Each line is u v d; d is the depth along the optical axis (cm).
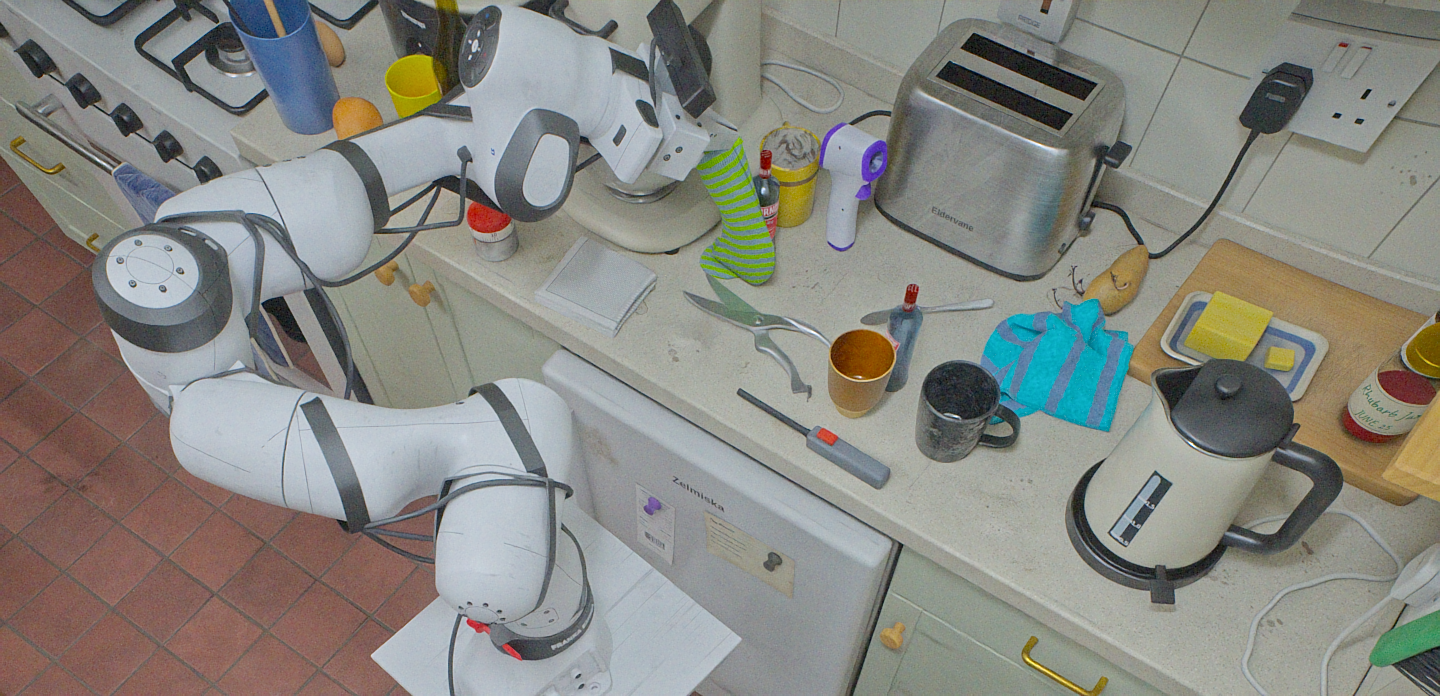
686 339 133.6
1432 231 123.9
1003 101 124.6
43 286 259.5
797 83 151.8
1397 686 102.0
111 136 176.7
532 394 97.3
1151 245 137.6
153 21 165.0
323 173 97.0
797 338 133.2
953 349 131.7
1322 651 113.7
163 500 233.8
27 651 219.4
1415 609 98.5
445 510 94.3
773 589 147.7
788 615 151.4
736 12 129.4
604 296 134.3
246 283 95.9
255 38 137.3
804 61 152.7
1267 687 112.2
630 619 130.3
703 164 119.1
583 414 141.8
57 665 218.0
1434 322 120.8
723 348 132.9
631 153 105.0
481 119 100.9
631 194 138.1
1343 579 117.2
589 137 107.6
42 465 238.4
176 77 158.7
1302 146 124.0
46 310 256.4
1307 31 113.3
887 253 138.4
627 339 133.9
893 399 128.9
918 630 144.8
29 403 245.5
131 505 233.6
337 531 229.4
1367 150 121.2
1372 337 127.6
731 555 147.1
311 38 140.2
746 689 187.2
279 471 90.5
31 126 206.2
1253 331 123.1
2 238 265.3
